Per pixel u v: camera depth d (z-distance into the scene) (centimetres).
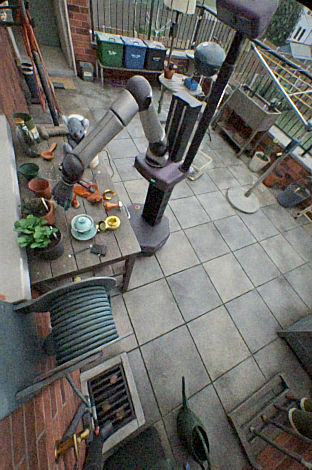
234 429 127.9
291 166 267.3
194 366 141.5
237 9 53.5
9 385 45.2
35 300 53.2
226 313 167.9
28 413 53.1
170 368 137.7
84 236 84.8
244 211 239.6
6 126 95.6
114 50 308.3
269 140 285.7
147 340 144.2
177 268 181.5
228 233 218.4
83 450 94.0
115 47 305.7
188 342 149.2
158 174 101.0
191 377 137.5
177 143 101.2
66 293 56.5
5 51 217.0
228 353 151.0
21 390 48.4
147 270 174.4
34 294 80.7
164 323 153.1
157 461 92.4
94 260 80.7
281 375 145.9
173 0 211.0
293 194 244.0
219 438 124.1
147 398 126.5
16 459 43.2
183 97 87.8
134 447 108.5
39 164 103.0
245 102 274.3
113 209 97.0
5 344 47.6
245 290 183.8
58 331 53.0
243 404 133.4
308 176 239.2
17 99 195.8
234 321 165.6
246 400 135.3
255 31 54.3
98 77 359.7
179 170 106.5
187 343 148.7
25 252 68.9
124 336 53.3
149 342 143.8
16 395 46.8
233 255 203.2
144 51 324.3
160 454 96.7
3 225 67.6
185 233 205.8
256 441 124.9
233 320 165.8
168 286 170.8
